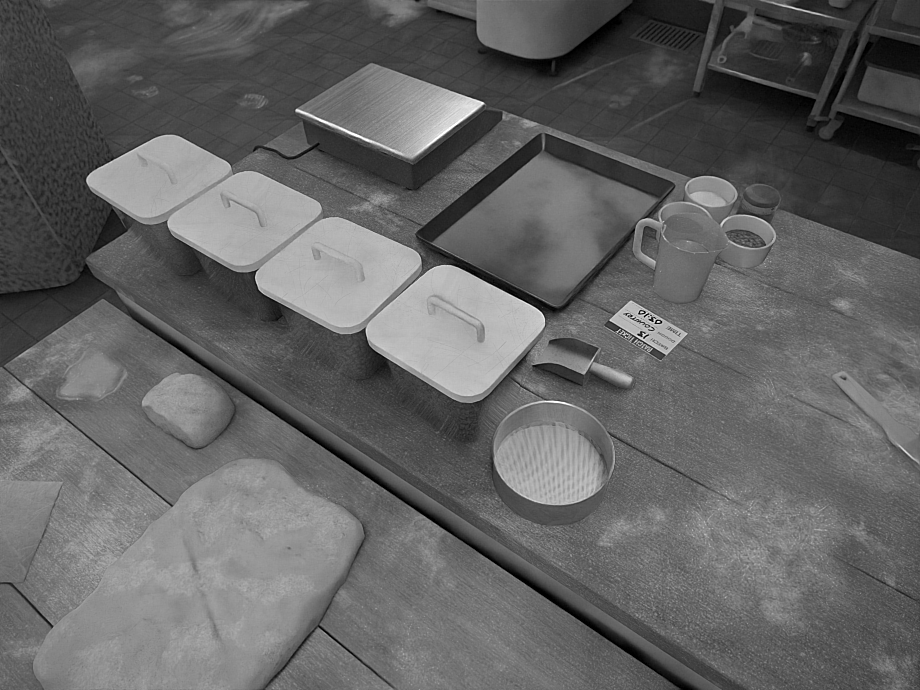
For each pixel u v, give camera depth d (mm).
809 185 2844
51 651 784
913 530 827
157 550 857
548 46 3346
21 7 2233
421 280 909
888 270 1125
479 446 917
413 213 1247
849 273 1122
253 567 835
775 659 734
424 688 805
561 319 1067
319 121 1298
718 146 3043
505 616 858
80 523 953
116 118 3297
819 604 771
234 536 856
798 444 910
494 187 1283
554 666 818
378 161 1276
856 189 2821
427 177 1285
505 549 900
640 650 846
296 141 1410
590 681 807
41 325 2403
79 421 1067
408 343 839
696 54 3604
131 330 1192
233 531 860
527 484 866
